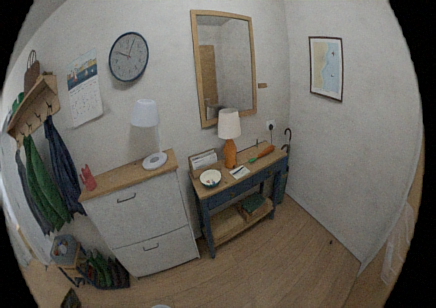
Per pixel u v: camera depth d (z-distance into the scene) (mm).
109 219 755
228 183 1019
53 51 359
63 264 525
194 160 1106
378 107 453
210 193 958
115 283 906
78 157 734
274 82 1333
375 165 555
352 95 723
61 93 528
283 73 1355
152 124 767
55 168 525
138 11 645
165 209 933
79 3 348
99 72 665
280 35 1183
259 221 1599
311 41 966
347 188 912
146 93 876
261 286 955
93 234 937
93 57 600
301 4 868
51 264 589
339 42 666
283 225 1463
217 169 1163
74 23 402
